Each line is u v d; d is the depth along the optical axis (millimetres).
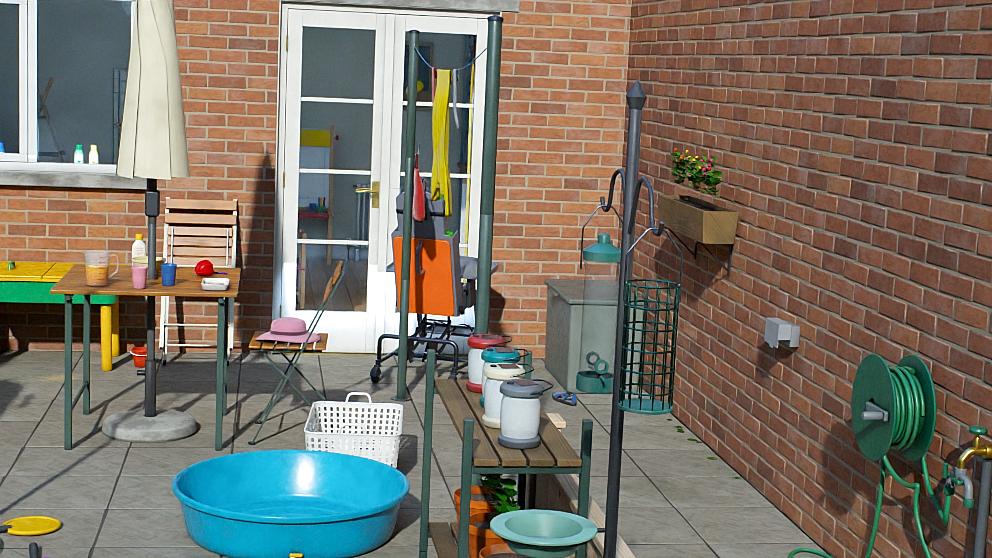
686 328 7484
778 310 6145
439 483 6243
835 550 5480
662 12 8085
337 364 8573
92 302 8021
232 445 6706
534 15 8714
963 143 4542
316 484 5901
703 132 7276
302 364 8529
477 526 3434
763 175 6376
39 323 8544
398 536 5526
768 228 6293
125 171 6575
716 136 7060
